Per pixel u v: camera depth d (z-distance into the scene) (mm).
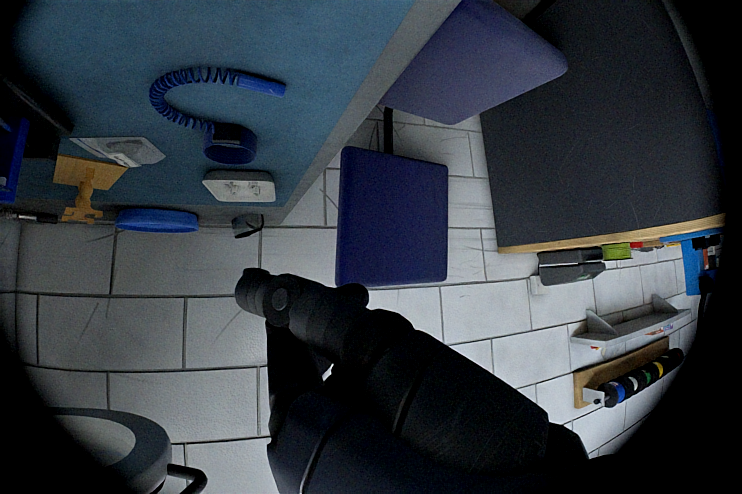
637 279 1444
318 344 90
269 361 101
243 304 115
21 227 782
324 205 1070
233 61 200
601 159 837
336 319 89
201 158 372
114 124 275
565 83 951
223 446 809
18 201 570
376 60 205
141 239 879
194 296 892
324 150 365
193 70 207
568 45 937
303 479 63
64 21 150
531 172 1076
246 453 821
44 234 800
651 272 1493
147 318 836
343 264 862
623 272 1420
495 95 923
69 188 480
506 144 1192
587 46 874
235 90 234
